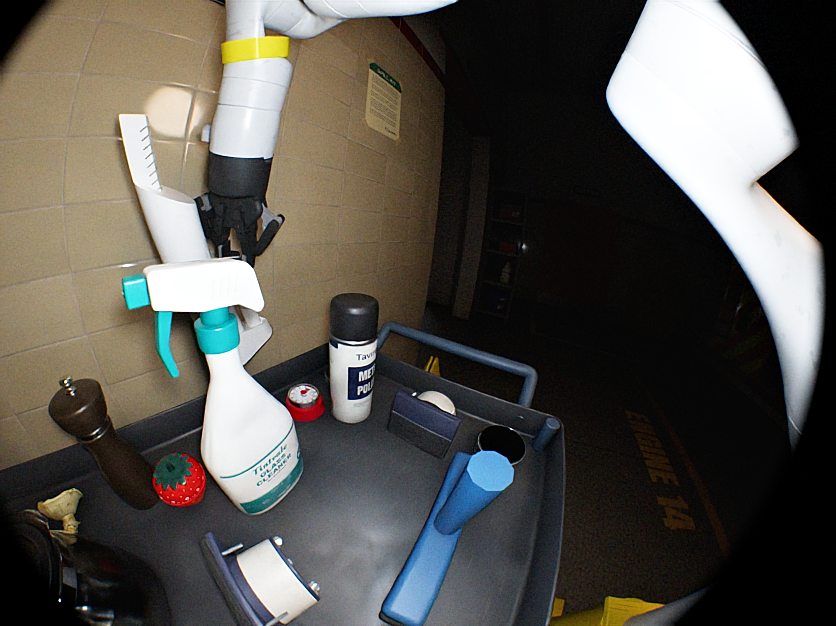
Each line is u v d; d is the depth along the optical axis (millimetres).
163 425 190
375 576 109
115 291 226
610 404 1133
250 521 141
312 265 617
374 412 349
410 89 754
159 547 71
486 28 1622
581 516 468
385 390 407
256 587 58
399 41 598
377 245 845
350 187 656
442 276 3313
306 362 413
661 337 2101
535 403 1303
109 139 152
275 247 507
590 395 1287
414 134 865
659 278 2070
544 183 3444
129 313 253
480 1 1330
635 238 2526
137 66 129
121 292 236
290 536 138
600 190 2787
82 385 83
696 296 1752
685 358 1524
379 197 784
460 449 275
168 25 124
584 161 2832
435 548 120
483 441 258
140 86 153
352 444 279
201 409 242
